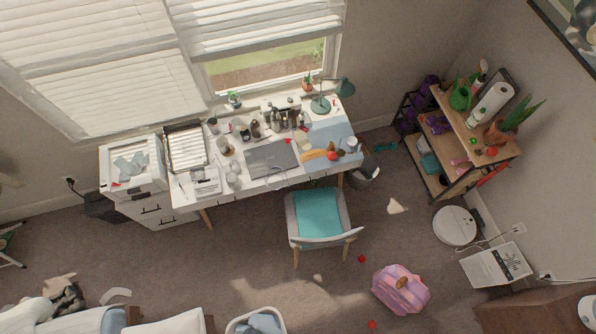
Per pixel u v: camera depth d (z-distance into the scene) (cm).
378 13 174.7
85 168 225.4
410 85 249.8
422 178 262.9
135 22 140.2
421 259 246.0
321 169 196.7
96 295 234.7
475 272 227.6
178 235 254.0
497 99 181.2
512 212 219.1
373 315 229.2
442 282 238.8
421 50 214.4
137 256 246.9
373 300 233.5
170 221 232.9
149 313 229.6
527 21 171.1
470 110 208.6
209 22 151.2
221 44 163.2
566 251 184.4
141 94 181.4
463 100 199.5
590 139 154.8
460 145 238.7
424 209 263.3
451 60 234.9
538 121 180.8
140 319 227.9
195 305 232.0
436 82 228.5
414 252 248.3
